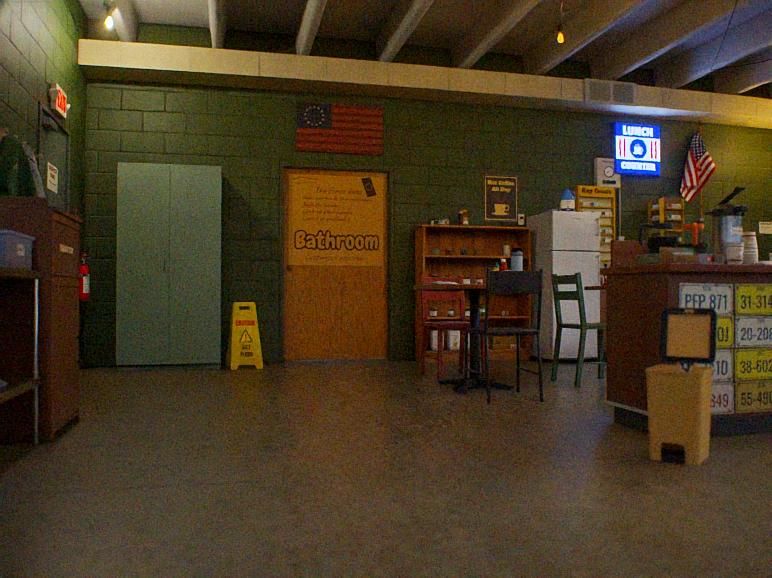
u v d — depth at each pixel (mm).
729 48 6395
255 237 6499
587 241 6632
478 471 2507
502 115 7126
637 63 6562
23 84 4251
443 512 2028
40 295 2981
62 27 5212
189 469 2524
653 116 7471
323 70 6273
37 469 2494
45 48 4743
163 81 6261
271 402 4143
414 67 6485
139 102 6257
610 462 2629
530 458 2705
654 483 2325
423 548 1735
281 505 2094
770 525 1875
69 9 5419
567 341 6567
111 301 6180
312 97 6651
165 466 2565
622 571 1576
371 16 6178
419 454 2781
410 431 3257
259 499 2155
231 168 6454
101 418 3562
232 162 6456
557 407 3950
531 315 6998
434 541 1785
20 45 4171
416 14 5434
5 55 3893
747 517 1948
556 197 7265
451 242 6957
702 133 7723
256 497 2176
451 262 6955
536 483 2340
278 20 6260
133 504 2088
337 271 6764
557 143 7276
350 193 6800
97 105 6168
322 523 1928
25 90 4308
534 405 4027
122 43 5850
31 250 2923
